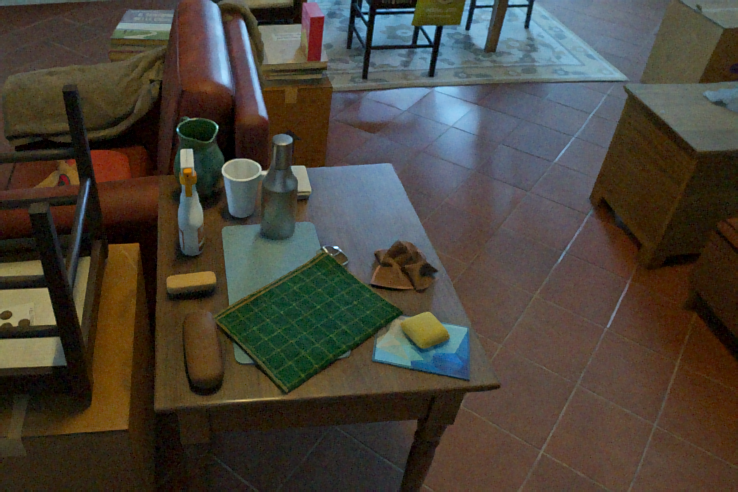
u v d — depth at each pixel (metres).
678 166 2.091
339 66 3.646
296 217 1.405
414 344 1.113
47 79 2.144
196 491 1.271
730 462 1.682
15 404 1.238
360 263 1.284
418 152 2.942
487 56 3.720
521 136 3.035
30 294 1.403
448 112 3.227
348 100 3.348
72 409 1.226
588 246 2.408
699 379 1.902
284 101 2.572
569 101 3.307
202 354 1.057
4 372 1.181
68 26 4.205
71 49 3.915
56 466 1.251
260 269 1.269
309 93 2.560
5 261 1.482
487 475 1.692
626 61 3.706
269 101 2.567
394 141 3.021
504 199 2.649
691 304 2.111
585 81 3.491
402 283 1.223
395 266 1.243
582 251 2.386
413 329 1.110
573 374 1.943
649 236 2.270
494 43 3.727
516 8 4.335
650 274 2.279
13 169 2.111
